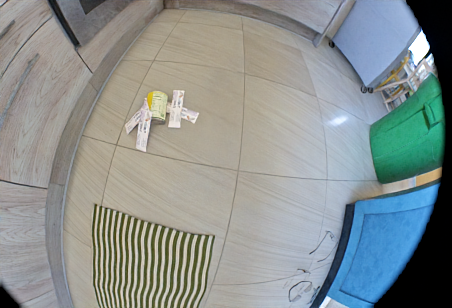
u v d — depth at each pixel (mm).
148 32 755
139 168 464
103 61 529
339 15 650
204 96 569
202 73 614
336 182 439
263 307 236
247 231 392
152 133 509
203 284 306
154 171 462
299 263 318
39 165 245
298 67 677
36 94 211
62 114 329
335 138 517
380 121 438
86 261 304
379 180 396
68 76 315
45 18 137
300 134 520
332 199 412
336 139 515
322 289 201
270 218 405
